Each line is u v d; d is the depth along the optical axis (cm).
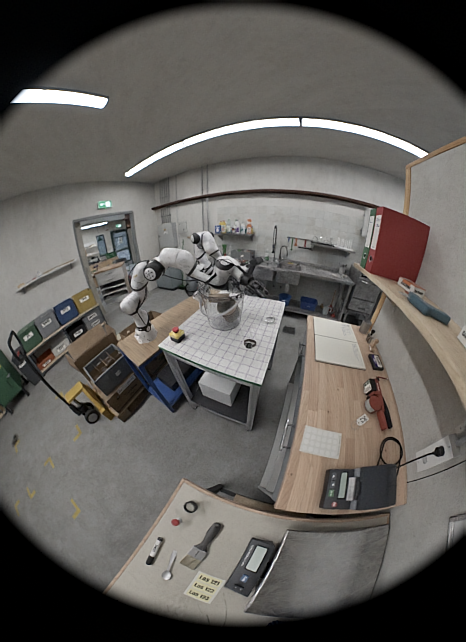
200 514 20.4
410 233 37.4
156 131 84.8
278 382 160.9
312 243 217.5
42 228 88.4
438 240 27.1
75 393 77.6
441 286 28.5
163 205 286.1
